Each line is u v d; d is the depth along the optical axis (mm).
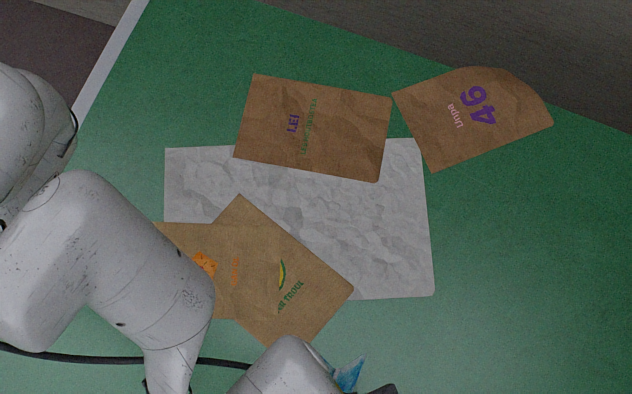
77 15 2222
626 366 1075
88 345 1073
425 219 1144
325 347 1080
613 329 1094
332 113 1198
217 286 1102
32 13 2223
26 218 530
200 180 1158
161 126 1187
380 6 1632
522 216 1150
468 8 1521
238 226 1132
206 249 1120
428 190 1161
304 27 1250
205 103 1202
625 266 1126
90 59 2172
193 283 596
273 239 1127
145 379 659
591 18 1396
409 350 1081
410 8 1597
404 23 1659
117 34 1245
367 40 1244
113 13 2121
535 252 1131
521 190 1163
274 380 671
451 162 1174
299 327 1088
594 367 1075
